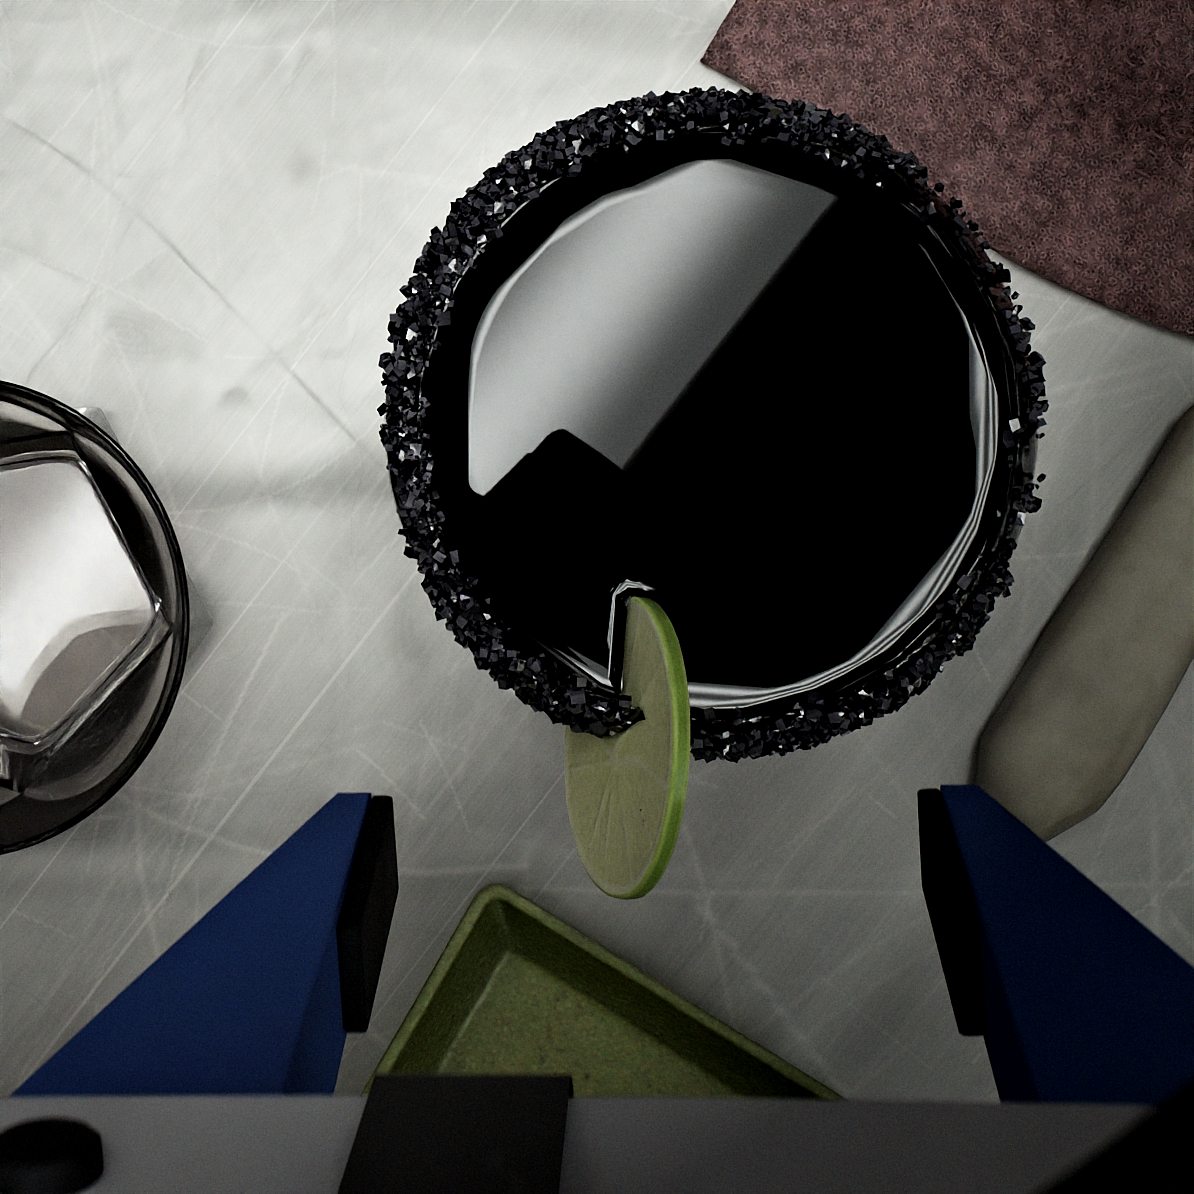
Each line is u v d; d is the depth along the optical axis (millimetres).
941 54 619
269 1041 219
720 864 622
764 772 622
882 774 619
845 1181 147
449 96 633
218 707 633
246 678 632
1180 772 614
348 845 261
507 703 627
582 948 604
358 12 635
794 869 620
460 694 628
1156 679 592
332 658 631
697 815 623
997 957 226
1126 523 600
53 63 641
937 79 619
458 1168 146
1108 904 236
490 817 626
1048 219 615
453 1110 154
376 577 630
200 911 631
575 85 630
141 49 639
